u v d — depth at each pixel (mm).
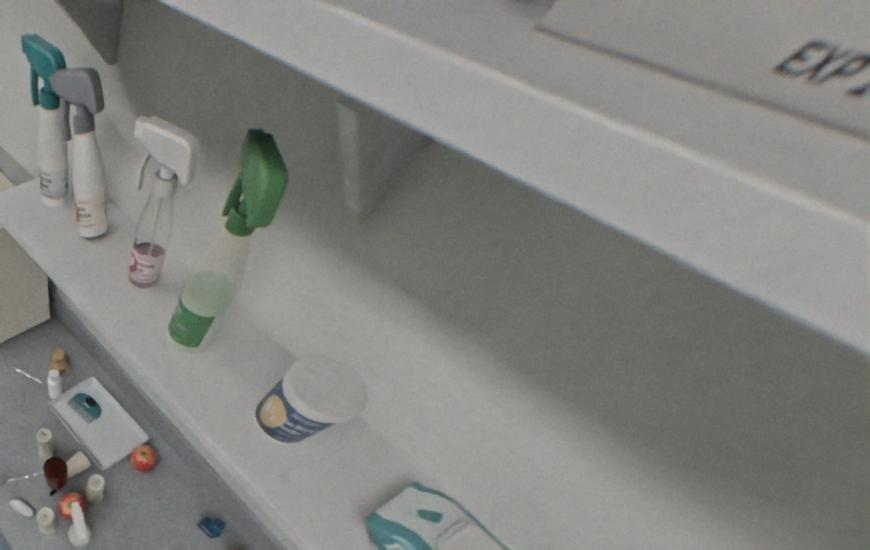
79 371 1019
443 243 292
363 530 377
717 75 121
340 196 334
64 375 1012
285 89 325
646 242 120
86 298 513
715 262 112
